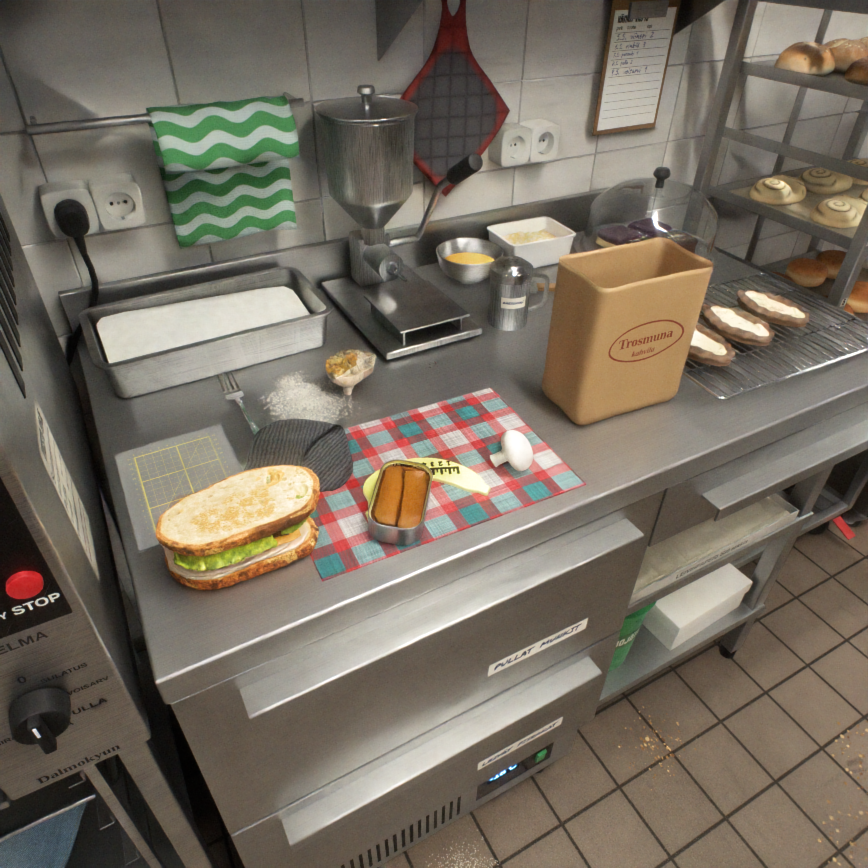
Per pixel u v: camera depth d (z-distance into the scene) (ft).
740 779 4.571
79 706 1.787
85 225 2.986
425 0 3.381
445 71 3.523
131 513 2.414
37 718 1.619
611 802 4.443
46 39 2.743
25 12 2.665
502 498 2.506
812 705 5.008
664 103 4.494
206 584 2.129
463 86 3.609
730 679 5.171
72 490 2.035
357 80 3.436
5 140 2.863
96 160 3.068
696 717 4.922
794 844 4.254
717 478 2.969
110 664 1.758
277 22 3.114
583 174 4.494
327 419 2.889
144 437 2.780
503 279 3.347
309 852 3.066
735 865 4.156
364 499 2.493
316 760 2.624
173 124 2.864
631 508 2.733
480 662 2.841
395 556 2.282
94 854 3.640
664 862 4.164
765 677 5.188
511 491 2.537
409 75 3.552
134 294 3.399
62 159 3.002
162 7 2.872
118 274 3.394
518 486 2.560
